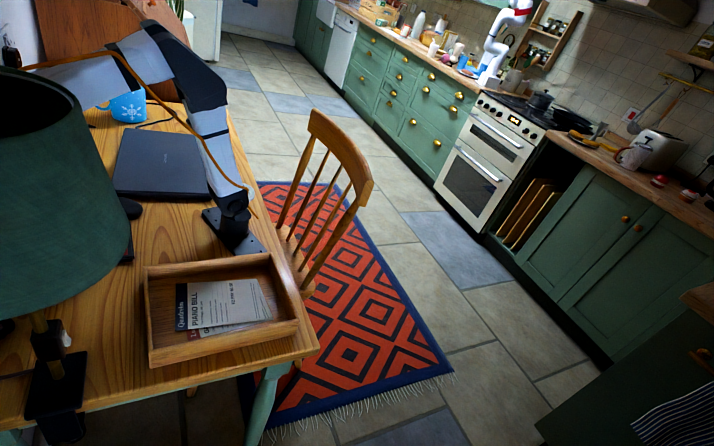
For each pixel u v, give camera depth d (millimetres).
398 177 3048
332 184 1117
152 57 497
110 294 639
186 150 1036
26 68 466
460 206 2644
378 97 3573
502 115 2303
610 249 1803
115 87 500
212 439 1144
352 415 1331
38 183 273
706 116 1891
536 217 2189
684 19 1902
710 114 1878
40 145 267
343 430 1282
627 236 1736
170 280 692
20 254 282
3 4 870
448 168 2735
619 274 1780
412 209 2685
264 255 769
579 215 1936
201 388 1255
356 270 1961
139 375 548
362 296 1821
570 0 2471
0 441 527
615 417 1136
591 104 2381
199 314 650
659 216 1623
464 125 2577
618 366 1122
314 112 1154
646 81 2113
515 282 2324
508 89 2650
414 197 2846
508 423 1498
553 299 2075
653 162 1838
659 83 2060
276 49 5238
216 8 3619
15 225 271
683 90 1968
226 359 607
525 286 2297
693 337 961
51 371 488
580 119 2396
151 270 663
